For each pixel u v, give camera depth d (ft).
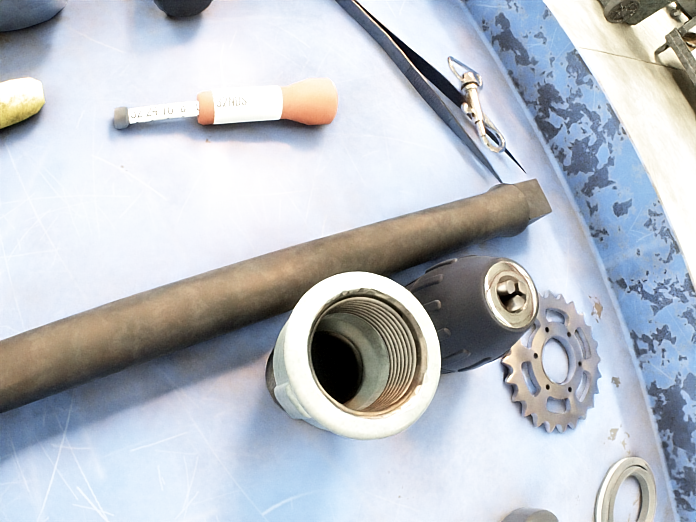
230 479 0.498
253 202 0.606
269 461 0.521
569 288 0.797
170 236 0.550
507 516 0.610
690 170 7.174
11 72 0.509
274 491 0.513
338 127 0.694
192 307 0.455
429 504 0.581
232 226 0.585
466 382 0.656
